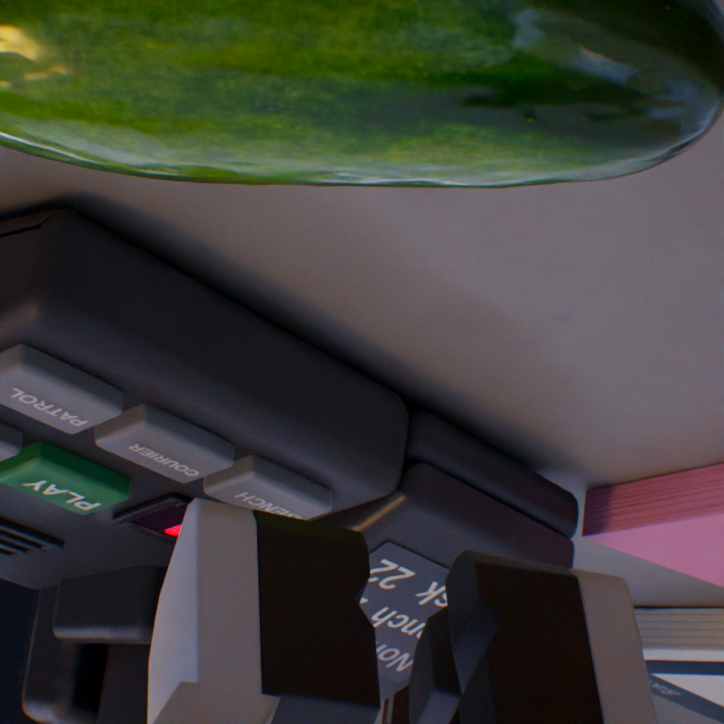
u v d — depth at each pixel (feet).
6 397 0.998
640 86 0.592
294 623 0.425
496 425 1.260
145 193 0.965
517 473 1.281
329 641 0.425
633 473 1.315
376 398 1.159
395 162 0.618
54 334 0.961
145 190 0.961
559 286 0.990
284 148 0.622
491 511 1.252
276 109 0.611
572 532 1.336
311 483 1.147
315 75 0.602
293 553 0.439
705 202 0.856
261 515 0.447
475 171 0.617
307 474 1.138
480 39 0.588
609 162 0.611
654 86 0.593
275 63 0.603
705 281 0.948
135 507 1.185
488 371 1.150
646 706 0.445
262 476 1.110
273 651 0.417
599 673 0.448
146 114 0.623
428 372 1.173
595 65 0.587
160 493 1.167
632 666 0.453
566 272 0.969
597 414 1.196
